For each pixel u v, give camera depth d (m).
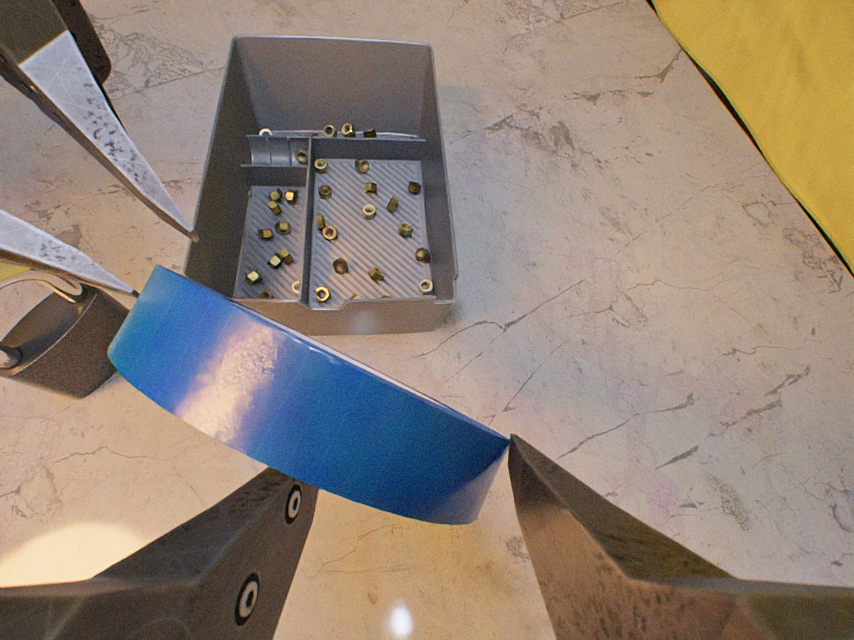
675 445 0.347
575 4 0.537
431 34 0.499
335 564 0.300
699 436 0.352
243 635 0.080
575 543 0.082
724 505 0.333
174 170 0.406
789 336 0.391
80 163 0.401
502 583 0.303
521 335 0.372
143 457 0.315
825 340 0.392
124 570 0.067
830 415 0.367
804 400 0.370
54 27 0.119
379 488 0.091
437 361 0.358
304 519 0.106
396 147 0.411
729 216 0.435
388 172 0.418
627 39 0.521
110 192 0.393
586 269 0.401
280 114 0.417
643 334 0.381
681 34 0.519
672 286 0.401
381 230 0.394
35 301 0.351
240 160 0.379
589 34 0.519
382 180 0.414
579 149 0.453
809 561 0.323
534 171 0.438
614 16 0.535
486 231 0.407
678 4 0.511
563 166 0.443
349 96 0.411
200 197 0.311
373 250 0.385
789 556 0.324
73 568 0.288
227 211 0.351
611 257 0.407
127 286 0.126
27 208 0.381
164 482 0.310
